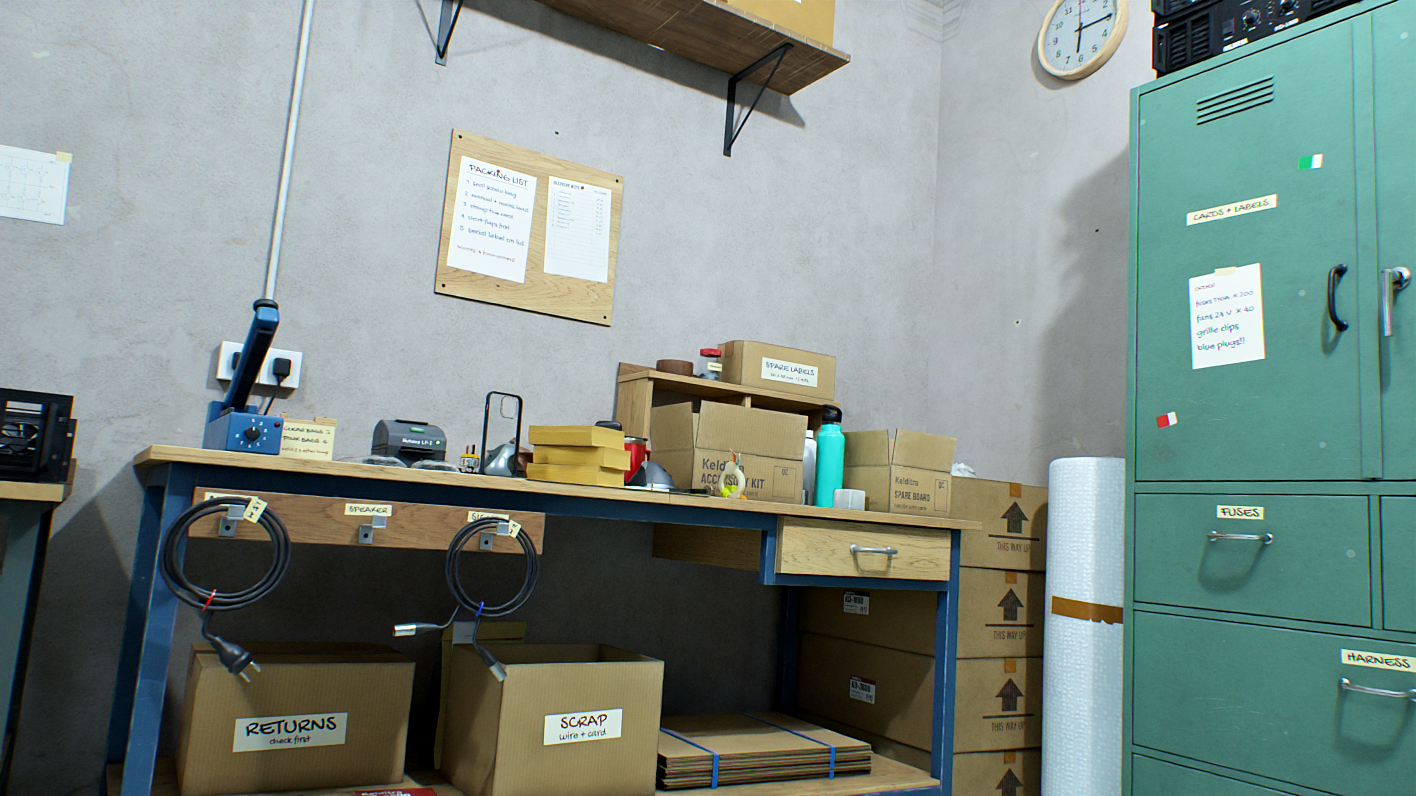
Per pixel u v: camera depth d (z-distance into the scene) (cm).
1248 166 211.5
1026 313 319.9
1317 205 198.0
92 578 211.3
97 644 210.8
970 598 264.4
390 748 204.0
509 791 190.6
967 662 261.6
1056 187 316.5
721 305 307.2
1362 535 182.9
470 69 267.8
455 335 259.5
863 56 349.5
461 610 254.6
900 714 267.5
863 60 349.3
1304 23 205.4
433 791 198.6
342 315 244.1
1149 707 213.9
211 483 158.6
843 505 233.2
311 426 182.3
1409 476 177.7
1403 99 187.1
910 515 236.7
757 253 316.5
